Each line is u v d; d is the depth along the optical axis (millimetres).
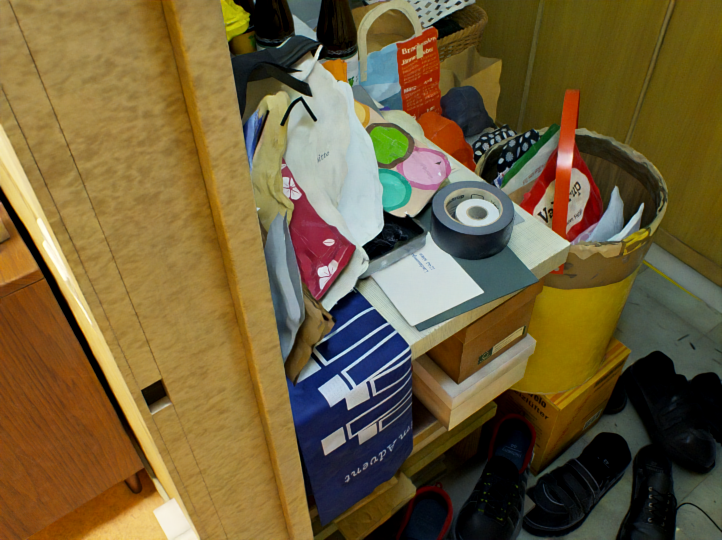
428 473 1480
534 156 1231
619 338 1871
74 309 1014
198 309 518
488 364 1090
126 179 411
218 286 516
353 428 863
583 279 1153
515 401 1513
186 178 438
